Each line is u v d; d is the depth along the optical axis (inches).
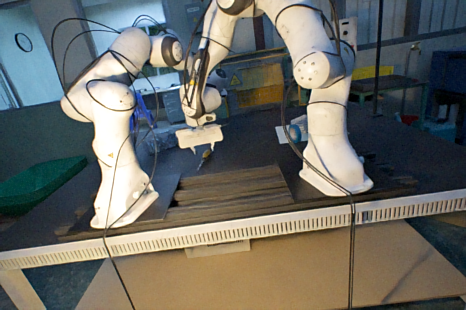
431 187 27.79
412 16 94.52
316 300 38.30
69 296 58.30
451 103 107.22
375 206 26.51
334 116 26.78
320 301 38.05
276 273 44.07
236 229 27.10
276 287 41.50
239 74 75.15
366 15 97.79
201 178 35.84
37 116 108.67
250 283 43.03
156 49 33.66
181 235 27.33
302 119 55.36
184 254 52.19
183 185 36.45
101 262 67.31
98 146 28.04
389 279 39.55
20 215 89.31
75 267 67.14
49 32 96.09
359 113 57.82
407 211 26.30
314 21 24.57
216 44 32.39
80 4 94.08
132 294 44.90
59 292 59.92
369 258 43.83
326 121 27.13
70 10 93.29
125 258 53.97
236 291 42.02
